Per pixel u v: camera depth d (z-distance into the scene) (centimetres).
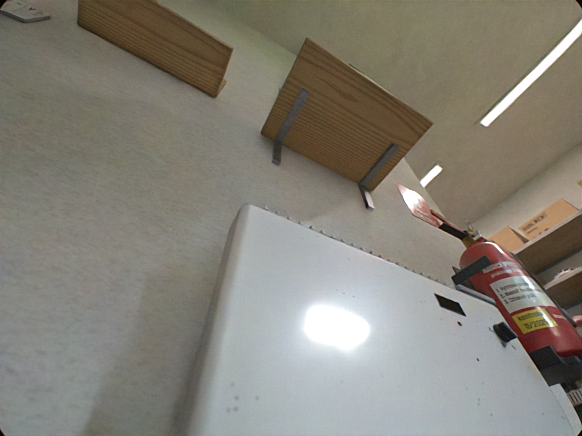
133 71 58.9
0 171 28.7
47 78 43.0
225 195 45.0
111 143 40.1
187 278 31.0
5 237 24.7
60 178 31.8
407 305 34.2
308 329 24.1
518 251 214.4
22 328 21.0
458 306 40.1
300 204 54.9
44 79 42.5
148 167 40.5
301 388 20.0
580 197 226.3
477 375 31.4
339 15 182.9
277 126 67.6
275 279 26.3
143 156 41.6
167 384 23.1
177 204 38.2
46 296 23.2
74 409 19.3
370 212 69.3
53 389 19.5
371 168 74.6
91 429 19.1
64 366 20.7
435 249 73.8
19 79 39.7
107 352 22.6
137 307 26.2
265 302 23.8
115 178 35.9
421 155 250.9
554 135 237.0
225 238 38.3
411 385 25.4
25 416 17.8
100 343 22.8
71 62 49.5
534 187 261.7
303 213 53.1
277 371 20.0
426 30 188.0
